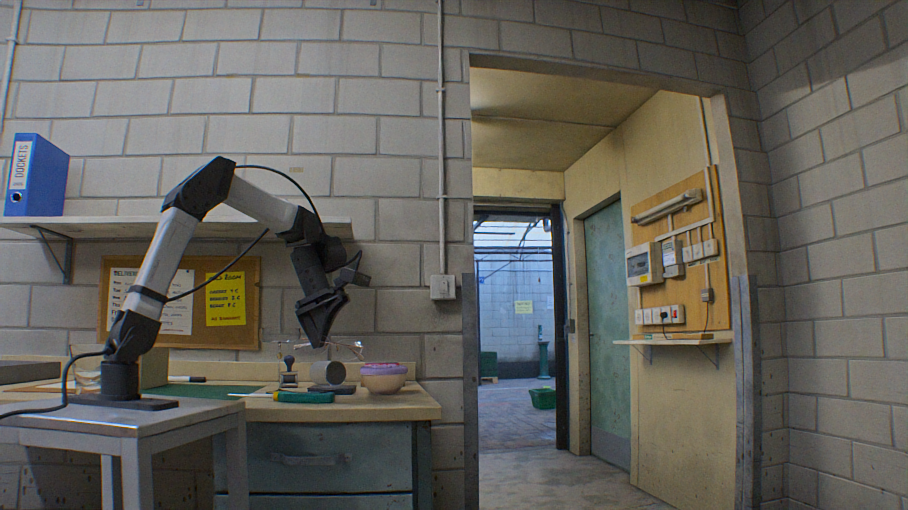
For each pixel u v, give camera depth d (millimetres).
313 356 1521
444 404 1567
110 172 1484
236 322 1478
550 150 3800
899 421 1315
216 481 897
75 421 551
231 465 793
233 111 1579
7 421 561
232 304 1483
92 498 1340
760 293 1820
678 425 2559
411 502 954
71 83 1495
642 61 1869
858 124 1460
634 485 2987
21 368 1099
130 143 1507
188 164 1532
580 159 3957
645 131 2941
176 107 1548
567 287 4250
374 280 1583
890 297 1358
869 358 1428
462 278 1625
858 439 1447
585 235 4124
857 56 1449
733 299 1900
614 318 3594
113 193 1477
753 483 1706
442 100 1683
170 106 1549
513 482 3245
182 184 790
